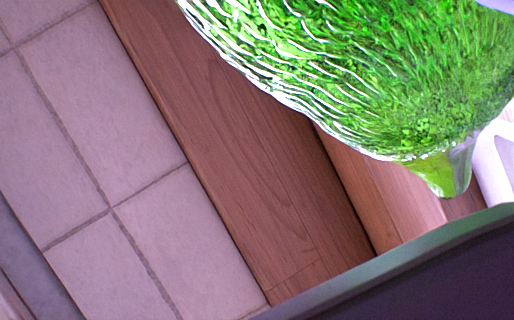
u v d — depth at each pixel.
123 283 0.490
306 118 0.486
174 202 0.487
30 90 0.446
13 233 0.471
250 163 0.482
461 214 0.373
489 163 0.345
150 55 0.449
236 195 0.484
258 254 0.498
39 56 0.443
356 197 0.493
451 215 0.372
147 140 0.473
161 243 0.491
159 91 0.455
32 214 0.463
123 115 0.465
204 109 0.466
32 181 0.458
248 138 0.478
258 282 0.514
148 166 0.477
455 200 0.370
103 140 0.465
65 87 0.451
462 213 0.373
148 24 0.444
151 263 0.492
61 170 0.462
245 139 0.478
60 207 0.467
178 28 0.450
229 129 0.473
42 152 0.456
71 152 0.461
